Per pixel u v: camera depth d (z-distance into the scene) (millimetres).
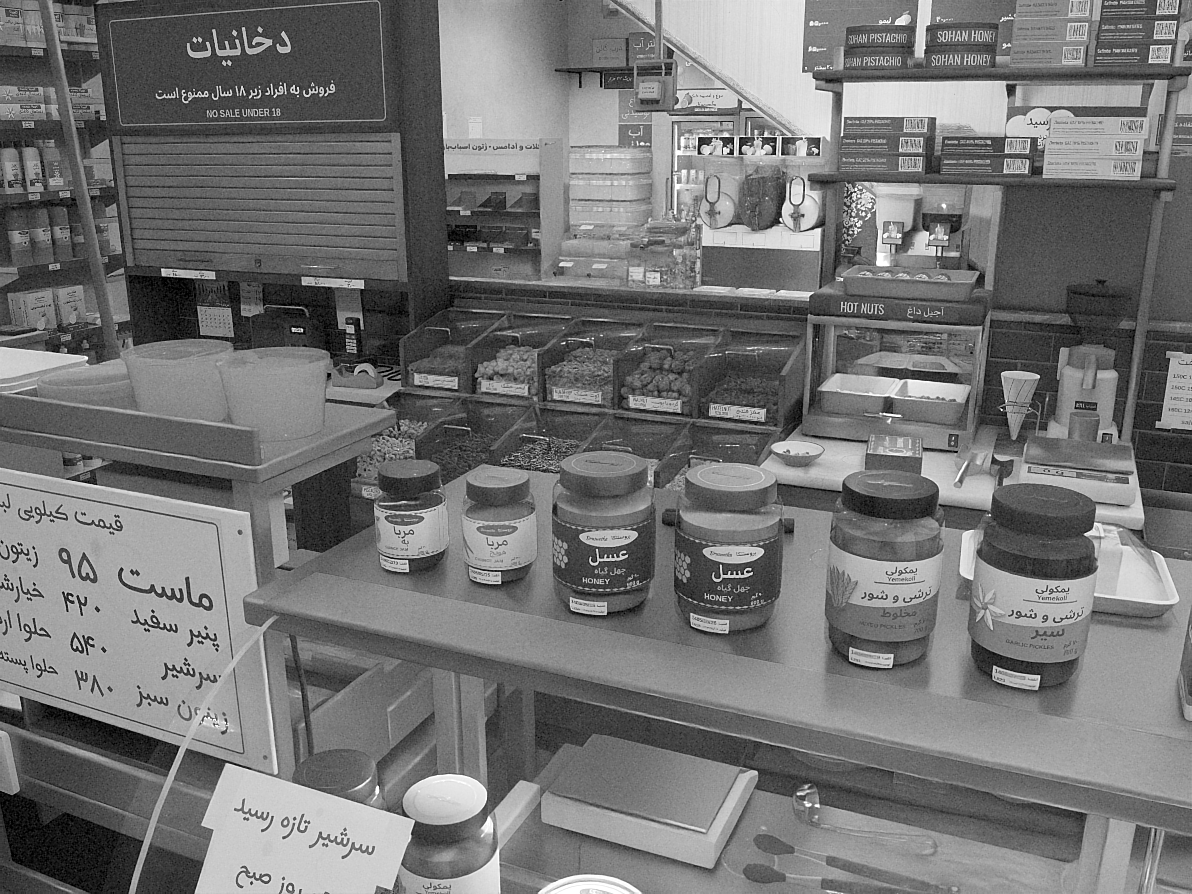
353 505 2963
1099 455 2293
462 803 873
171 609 1085
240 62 3215
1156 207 2478
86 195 4509
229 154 3341
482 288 3321
